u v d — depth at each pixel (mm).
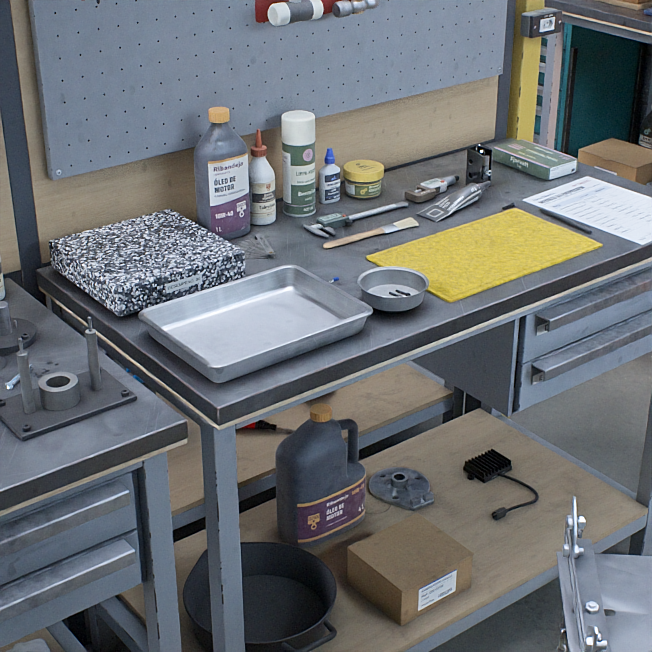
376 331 1937
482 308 2014
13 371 1821
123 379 1800
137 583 1821
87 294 2057
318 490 2515
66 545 1708
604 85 4607
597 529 2632
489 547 2576
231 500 1871
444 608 2403
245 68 2257
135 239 2116
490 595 2438
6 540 1598
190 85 2196
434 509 2697
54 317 1980
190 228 2160
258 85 2290
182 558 2543
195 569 2400
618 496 2741
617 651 1497
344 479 2551
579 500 2727
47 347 1889
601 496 2741
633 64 4669
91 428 1679
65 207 2154
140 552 1820
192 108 2217
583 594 1588
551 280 2107
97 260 2037
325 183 2403
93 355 1728
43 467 1593
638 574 1629
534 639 2598
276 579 2476
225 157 2182
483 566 2520
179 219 2197
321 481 2509
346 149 2516
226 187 2207
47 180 2112
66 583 1689
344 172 2444
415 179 2550
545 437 3309
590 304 2223
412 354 1950
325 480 2515
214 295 1985
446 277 2106
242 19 2213
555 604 2698
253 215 2316
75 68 2042
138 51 2104
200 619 2369
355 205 2419
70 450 1630
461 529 2632
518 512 2687
